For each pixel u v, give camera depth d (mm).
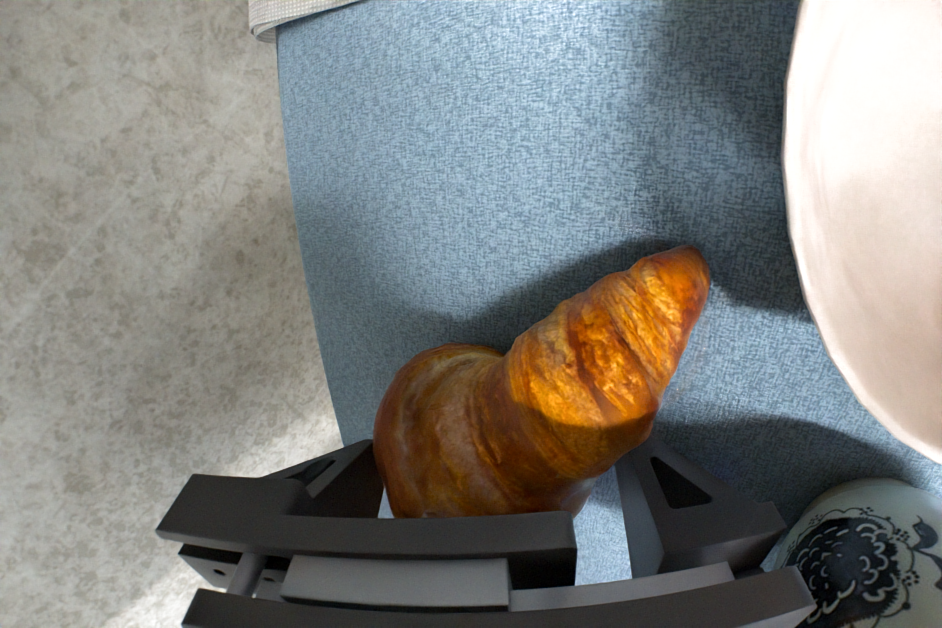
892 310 59
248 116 199
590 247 108
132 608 160
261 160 214
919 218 59
